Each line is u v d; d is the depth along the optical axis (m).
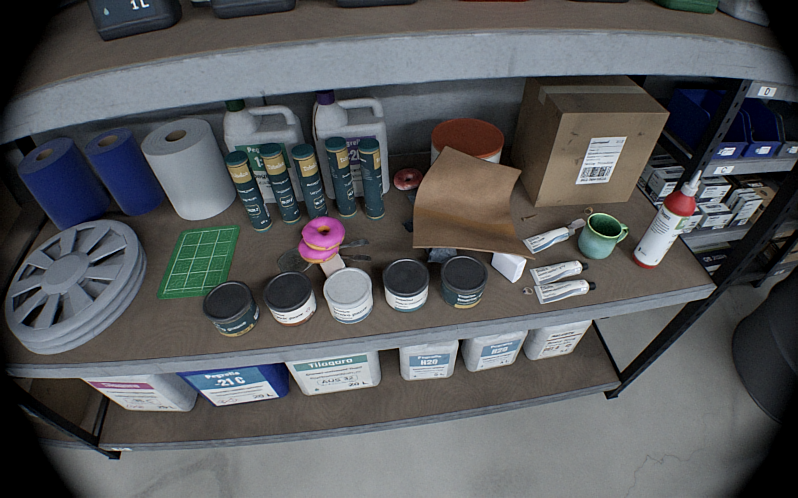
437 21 0.391
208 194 1.014
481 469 1.242
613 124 0.883
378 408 1.266
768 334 1.283
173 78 0.348
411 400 1.284
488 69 0.391
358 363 1.162
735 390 1.373
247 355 0.762
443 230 0.873
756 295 1.700
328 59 0.361
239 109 0.914
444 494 1.189
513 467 1.242
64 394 1.136
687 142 1.111
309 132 1.278
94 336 0.781
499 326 0.816
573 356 1.383
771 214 0.690
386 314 0.827
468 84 1.230
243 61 0.349
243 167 0.863
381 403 1.278
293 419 1.239
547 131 0.943
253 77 0.363
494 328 0.819
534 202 1.065
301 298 0.773
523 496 1.175
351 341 0.783
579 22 0.398
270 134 0.933
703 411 1.329
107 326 0.800
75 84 0.330
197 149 0.927
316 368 1.144
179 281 0.894
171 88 0.355
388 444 1.307
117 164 0.947
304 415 1.249
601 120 0.872
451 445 1.301
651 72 0.414
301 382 1.204
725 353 1.495
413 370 1.264
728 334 1.559
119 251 0.950
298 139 0.979
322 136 0.946
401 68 0.379
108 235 0.994
